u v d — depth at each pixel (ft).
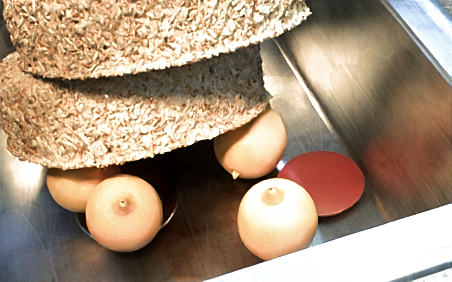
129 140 1.746
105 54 1.525
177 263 1.963
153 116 1.731
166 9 1.479
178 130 1.794
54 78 1.692
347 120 2.148
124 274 1.943
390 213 2.036
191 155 2.198
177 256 1.977
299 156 2.157
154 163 2.180
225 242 2.003
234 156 2.006
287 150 2.206
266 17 1.642
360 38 1.900
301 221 1.799
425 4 1.697
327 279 1.230
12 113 1.805
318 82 2.289
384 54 1.794
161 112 1.739
